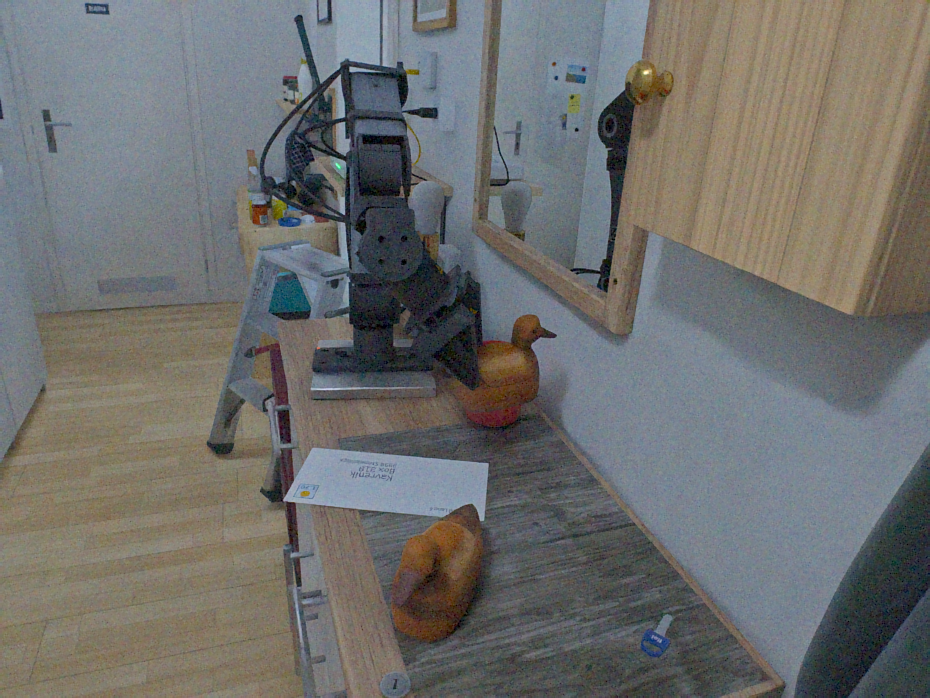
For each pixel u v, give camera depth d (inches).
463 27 46.17
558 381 36.63
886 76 13.11
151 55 128.67
